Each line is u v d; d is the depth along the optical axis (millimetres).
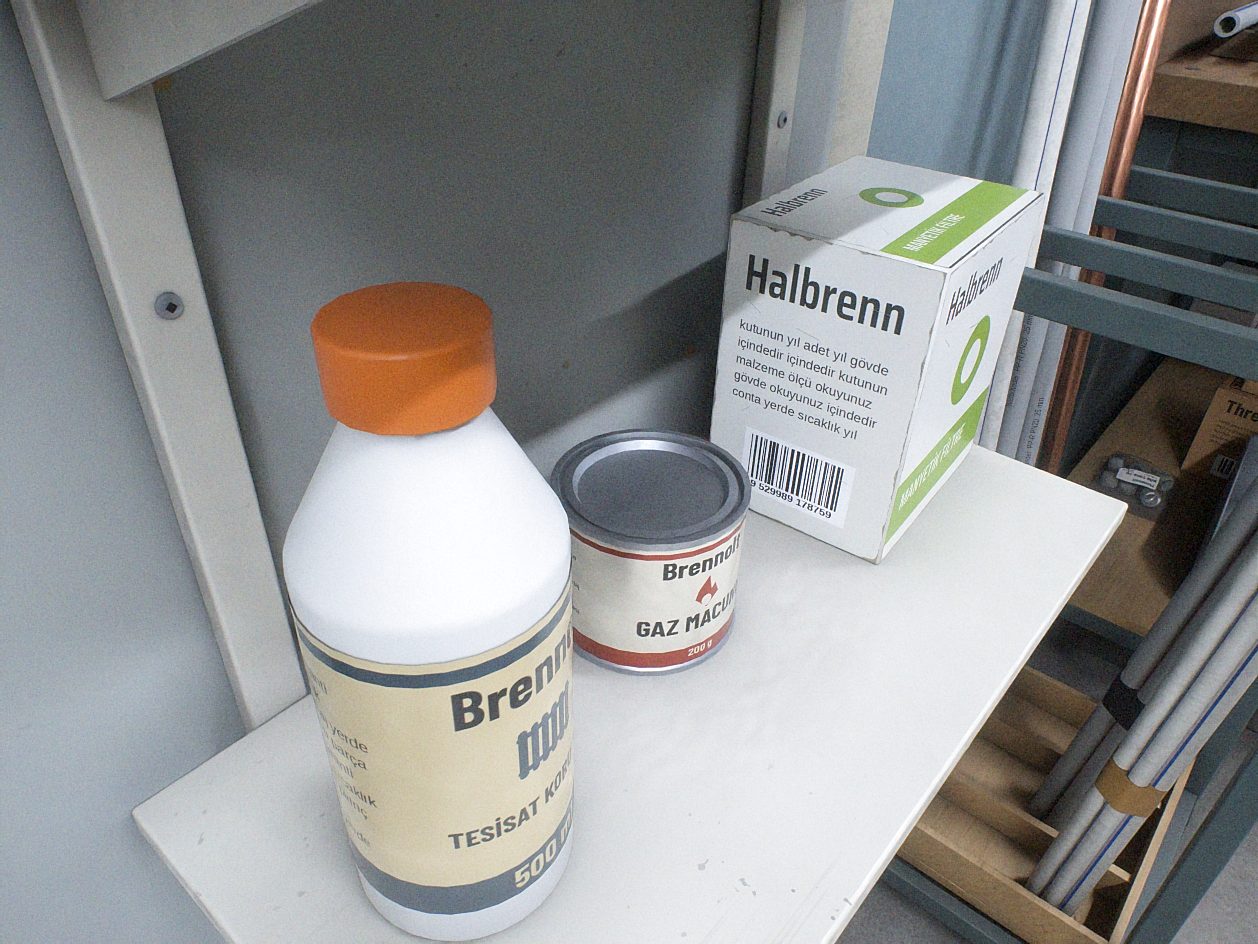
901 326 371
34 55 213
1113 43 737
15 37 214
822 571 429
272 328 297
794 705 361
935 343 369
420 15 293
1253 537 830
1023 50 748
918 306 362
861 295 375
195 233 265
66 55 213
